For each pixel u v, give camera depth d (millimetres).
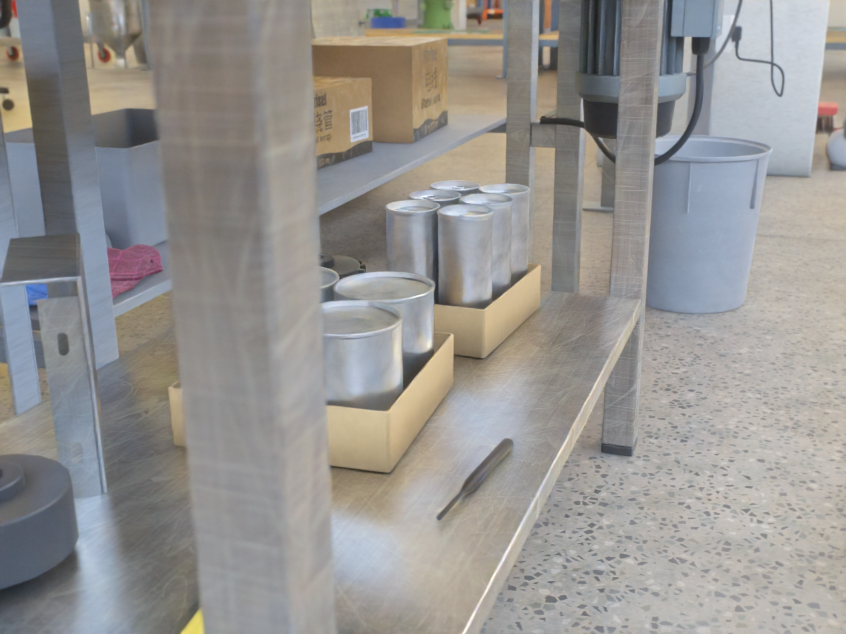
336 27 4229
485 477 762
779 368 1517
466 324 998
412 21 8760
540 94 4916
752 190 1704
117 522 712
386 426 764
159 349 1040
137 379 963
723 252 1722
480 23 11464
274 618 365
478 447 817
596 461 1237
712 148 1868
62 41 1044
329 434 780
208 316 335
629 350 1206
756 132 2904
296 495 356
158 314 1792
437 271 1031
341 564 658
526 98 1622
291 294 338
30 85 1061
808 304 1804
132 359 1013
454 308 999
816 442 1279
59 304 700
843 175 2918
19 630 595
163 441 834
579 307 1154
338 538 688
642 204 1149
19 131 1620
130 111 1871
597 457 1247
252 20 299
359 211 2548
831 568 1011
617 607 953
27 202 1514
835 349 1590
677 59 1349
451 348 921
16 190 1514
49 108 1062
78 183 1089
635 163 1138
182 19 306
